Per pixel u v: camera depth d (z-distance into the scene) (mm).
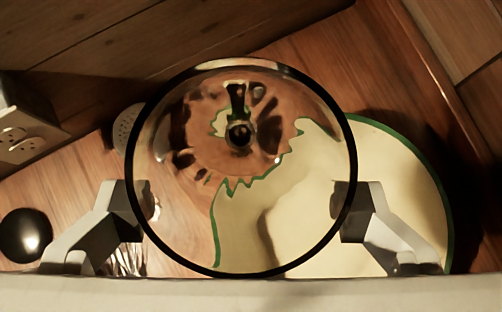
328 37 587
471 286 113
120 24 382
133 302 108
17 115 344
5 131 354
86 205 557
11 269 545
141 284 113
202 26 461
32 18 313
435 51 499
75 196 559
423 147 561
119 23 380
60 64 392
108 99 515
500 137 454
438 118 527
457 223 545
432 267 126
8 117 339
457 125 491
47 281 112
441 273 125
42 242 538
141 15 385
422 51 498
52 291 109
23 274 114
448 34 457
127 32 400
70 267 124
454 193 551
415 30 503
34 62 367
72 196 559
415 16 502
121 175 562
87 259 129
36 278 113
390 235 139
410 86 558
